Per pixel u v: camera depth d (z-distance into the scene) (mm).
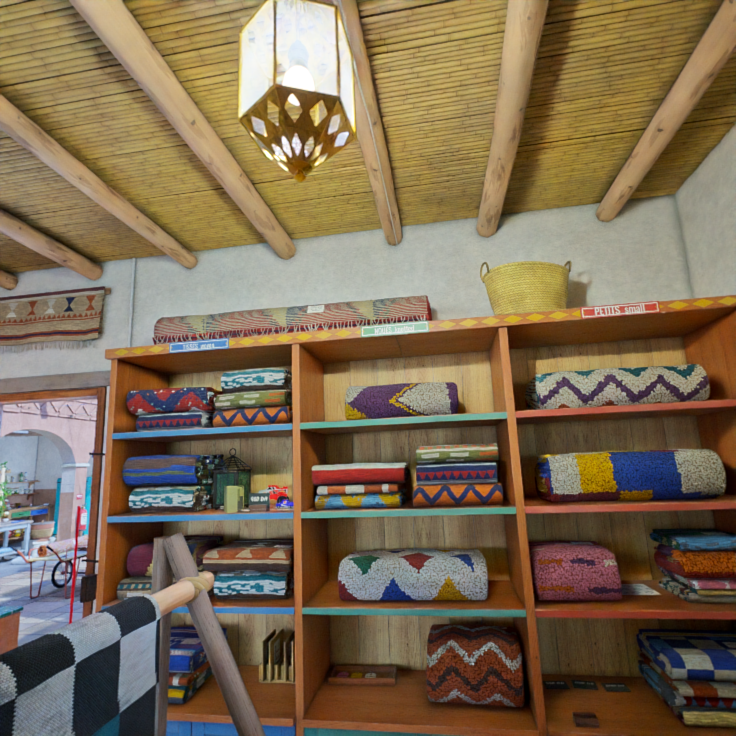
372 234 2679
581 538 2200
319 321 2272
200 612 841
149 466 2208
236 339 2169
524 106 1624
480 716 1796
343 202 2391
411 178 2208
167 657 852
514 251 2523
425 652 2224
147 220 2365
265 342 2140
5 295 3034
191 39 1451
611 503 1832
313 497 2200
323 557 2299
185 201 2325
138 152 1956
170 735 1931
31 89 1612
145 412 2285
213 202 2336
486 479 1954
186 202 2330
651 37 1504
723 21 1378
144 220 2339
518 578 1929
